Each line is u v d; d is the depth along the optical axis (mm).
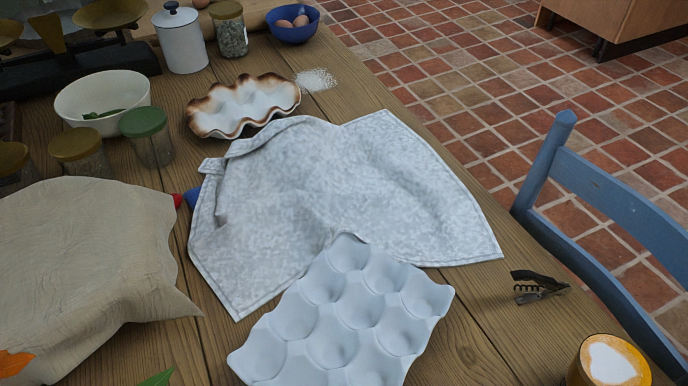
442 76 2526
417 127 971
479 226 767
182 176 878
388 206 792
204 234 750
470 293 681
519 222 825
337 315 613
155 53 1229
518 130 2169
